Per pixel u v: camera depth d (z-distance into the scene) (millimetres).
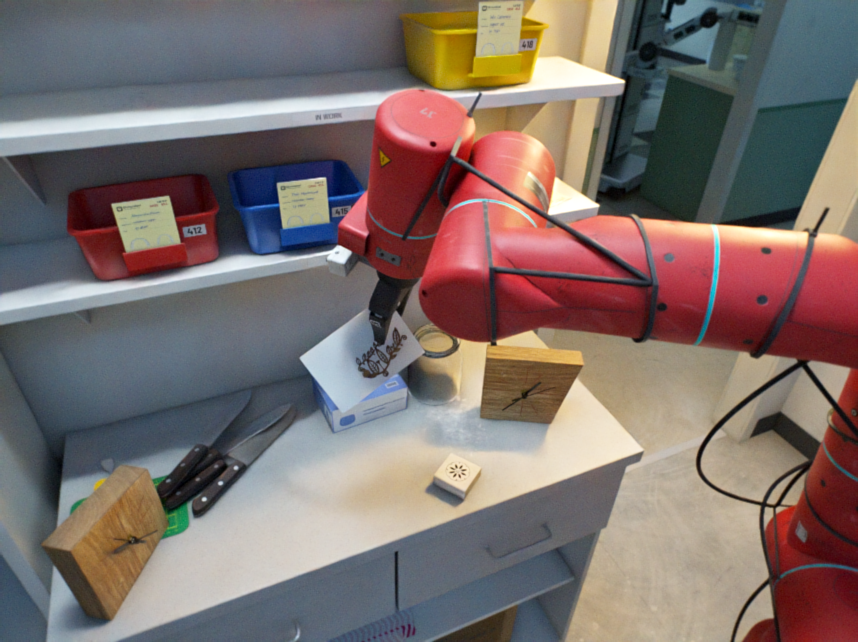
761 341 464
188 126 734
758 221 3964
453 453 1111
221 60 887
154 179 916
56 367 1048
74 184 899
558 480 1067
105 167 904
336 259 713
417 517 994
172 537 949
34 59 796
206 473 1030
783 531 738
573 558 1437
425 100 572
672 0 3899
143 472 869
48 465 1085
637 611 1793
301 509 1000
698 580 1882
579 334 2945
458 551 1080
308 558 926
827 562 673
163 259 823
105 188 888
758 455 2323
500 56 859
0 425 908
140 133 717
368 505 1010
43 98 790
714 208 3735
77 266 860
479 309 503
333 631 1057
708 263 456
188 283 848
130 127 709
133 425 1146
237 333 1160
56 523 1057
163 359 1126
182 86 858
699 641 1725
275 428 1136
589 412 1212
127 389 1130
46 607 961
